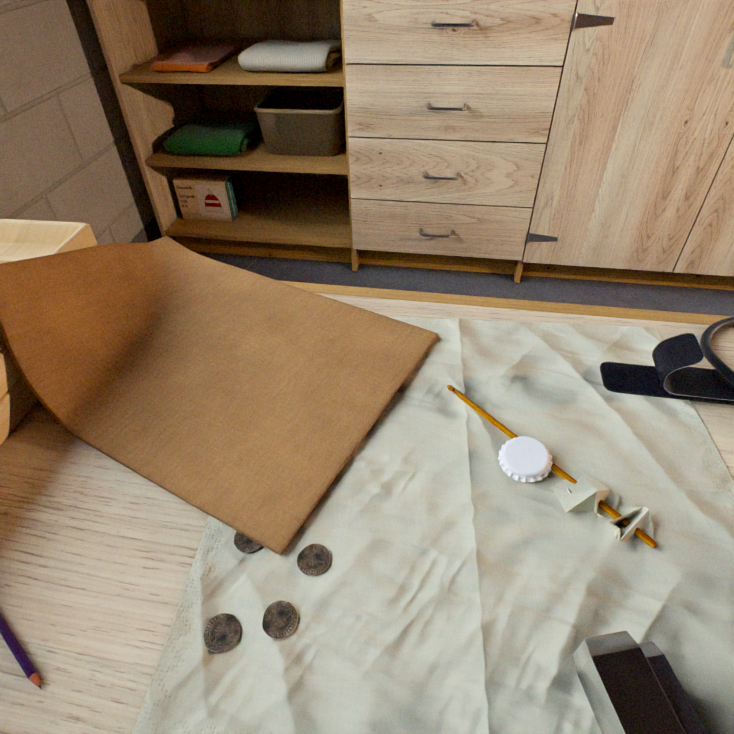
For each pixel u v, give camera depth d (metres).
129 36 1.588
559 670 0.236
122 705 0.231
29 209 1.402
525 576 0.268
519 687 0.231
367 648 0.245
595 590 0.261
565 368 0.379
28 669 0.239
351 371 0.373
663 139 1.378
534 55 1.303
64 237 0.422
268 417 0.347
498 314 0.429
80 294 0.395
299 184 2.147
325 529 0.290
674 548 0.276
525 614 0.254
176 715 0.227
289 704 0.229
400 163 1.548
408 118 1.458
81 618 0.259
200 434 0.339
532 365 0.382
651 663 0.218
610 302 1.675
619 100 1.336
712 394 0.349
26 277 0.351
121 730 0.224
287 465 0.317
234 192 2.111
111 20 1.502
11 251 0.425
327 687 0.233
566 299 1.694
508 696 0.228
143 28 1.651
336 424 0.340
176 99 1.880
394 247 1.742
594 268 1.737
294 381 0.369
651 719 0.186
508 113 1.403
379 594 0.263
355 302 0.447
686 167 1.414
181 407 0.357
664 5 1.193
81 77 1.545
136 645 0.249
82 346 0.384
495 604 0.257
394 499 0.303
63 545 0.289
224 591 0.267
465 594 0.261
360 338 0.404
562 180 1.496
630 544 0.277
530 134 1.429
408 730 0.221
